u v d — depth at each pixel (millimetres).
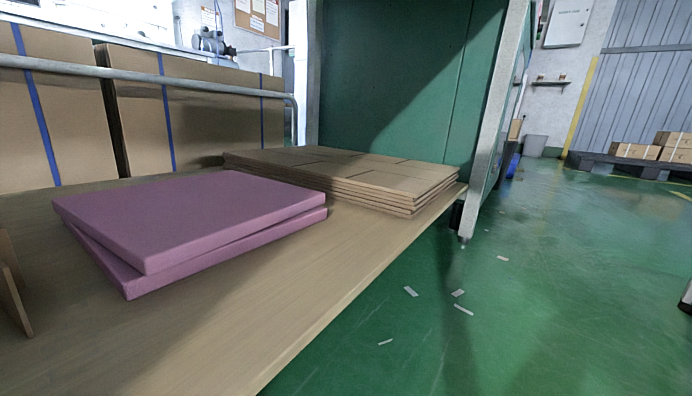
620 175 2480
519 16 651
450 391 385
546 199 1461
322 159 743
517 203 1347
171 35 2658
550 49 3358
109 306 233
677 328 545
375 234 412
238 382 177
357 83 1006
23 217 386
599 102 3415
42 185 596
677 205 1532
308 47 1014
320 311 245
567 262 784
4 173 548
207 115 871
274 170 656
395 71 916
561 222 1117
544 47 3349
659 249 918
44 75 562
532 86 3537
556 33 3188
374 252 357
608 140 3438
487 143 750
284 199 417
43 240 330
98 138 657
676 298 646
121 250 259
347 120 1066
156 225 300
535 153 3445
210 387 172
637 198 1632
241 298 254
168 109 775
